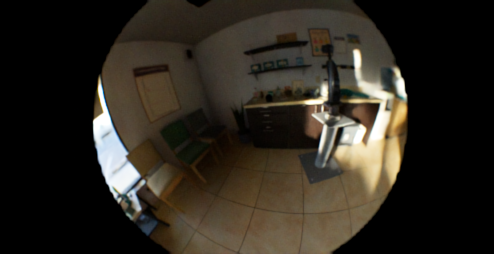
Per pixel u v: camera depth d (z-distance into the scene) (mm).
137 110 810
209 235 521
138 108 823
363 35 616
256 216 720
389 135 722
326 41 998
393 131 642
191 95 1755
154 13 364
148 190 723
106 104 385
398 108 484
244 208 822
